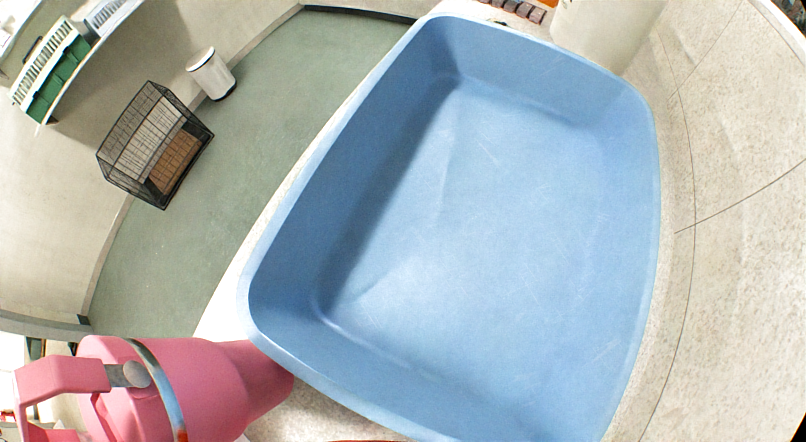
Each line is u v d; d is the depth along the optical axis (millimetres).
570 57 232
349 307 244
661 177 261
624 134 237
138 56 1001
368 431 202
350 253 263
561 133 292
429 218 269
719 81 153
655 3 169
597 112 265
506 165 282
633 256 169
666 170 264
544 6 416
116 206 1280
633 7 195
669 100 299
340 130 211
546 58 250
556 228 252
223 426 105
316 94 1508
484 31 263
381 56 1585
